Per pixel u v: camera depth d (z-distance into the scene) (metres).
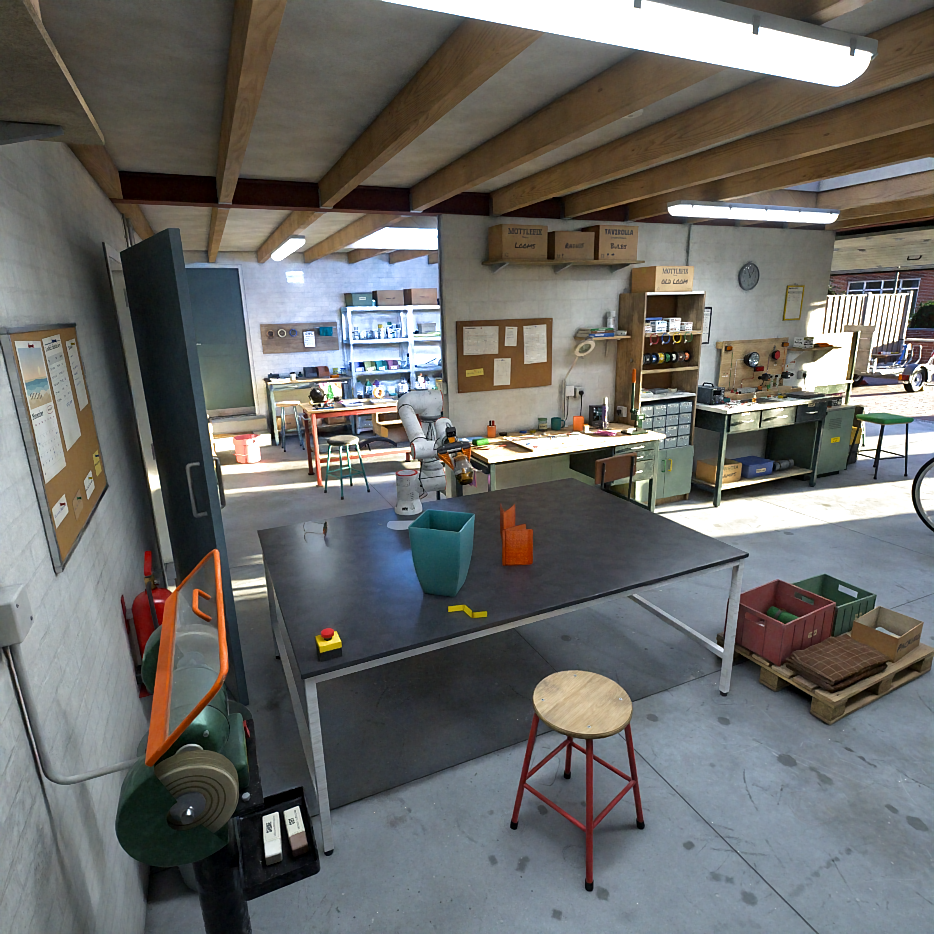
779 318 5.645
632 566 2.357
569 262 4.281
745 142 2.901
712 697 2.640
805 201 4.381
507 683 2.774
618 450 4.374
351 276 8.267
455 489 4.627
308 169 3.329
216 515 2.393
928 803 2.061
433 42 1.778
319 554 2.549
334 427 8.688
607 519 2.878
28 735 1.056
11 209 1.408
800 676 2.579
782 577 3.764
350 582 2.279
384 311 8.579
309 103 2.273
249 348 7.962
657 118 2.565
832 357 6.314
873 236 6.356
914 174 3.821
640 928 1.672
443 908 1.742
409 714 2.579
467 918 1.712
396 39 1.752
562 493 3.293
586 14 1.167
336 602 2.126
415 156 3.103
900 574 3.765
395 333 8.323
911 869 1.825
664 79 1.781
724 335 5.406
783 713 2.527
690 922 1.685
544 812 2.063
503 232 4.017
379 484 5.982
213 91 2.126
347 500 5.504
